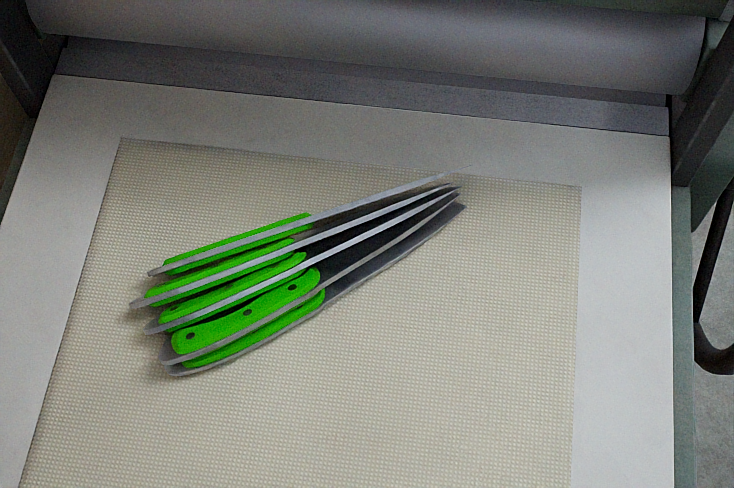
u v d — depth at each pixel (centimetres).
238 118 79.3
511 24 70.6
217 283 68.9
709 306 162.4
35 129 79.2
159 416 67.8
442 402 67.9
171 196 76.0
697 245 167.6
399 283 72.1
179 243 74.0
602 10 70.0
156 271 69.9
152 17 73.9
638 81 72.4
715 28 69.3
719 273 165.1
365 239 72.0
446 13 70.9
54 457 66.7
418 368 69.0
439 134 78.2
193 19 73.5
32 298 72.3
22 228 75.0
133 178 76.8
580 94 79.9
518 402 67.8
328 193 75.8
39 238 74.6
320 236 69.8
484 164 76.8
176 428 67.4
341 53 74.4
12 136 87.0
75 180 76.9
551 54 71.4
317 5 71.8
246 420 67.6
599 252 73.0
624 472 65.4
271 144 78.1
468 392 68.2
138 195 76.1
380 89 80.4
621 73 71.9
